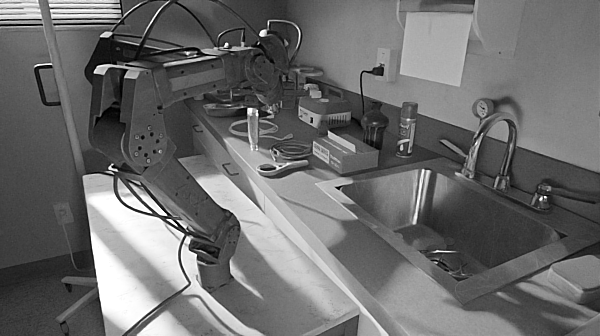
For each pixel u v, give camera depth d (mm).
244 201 994
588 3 743
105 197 1004
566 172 818
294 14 1928
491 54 950
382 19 1321
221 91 918
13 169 1695
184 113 1959
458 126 1091
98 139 455
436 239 1013
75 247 1952
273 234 848
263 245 807
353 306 641
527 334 499
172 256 765
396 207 1039
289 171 1013
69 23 1630
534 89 874
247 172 1072
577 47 775
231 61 570
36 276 1908
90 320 1654
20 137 1663
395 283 595
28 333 1576
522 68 892
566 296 568
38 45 1572
